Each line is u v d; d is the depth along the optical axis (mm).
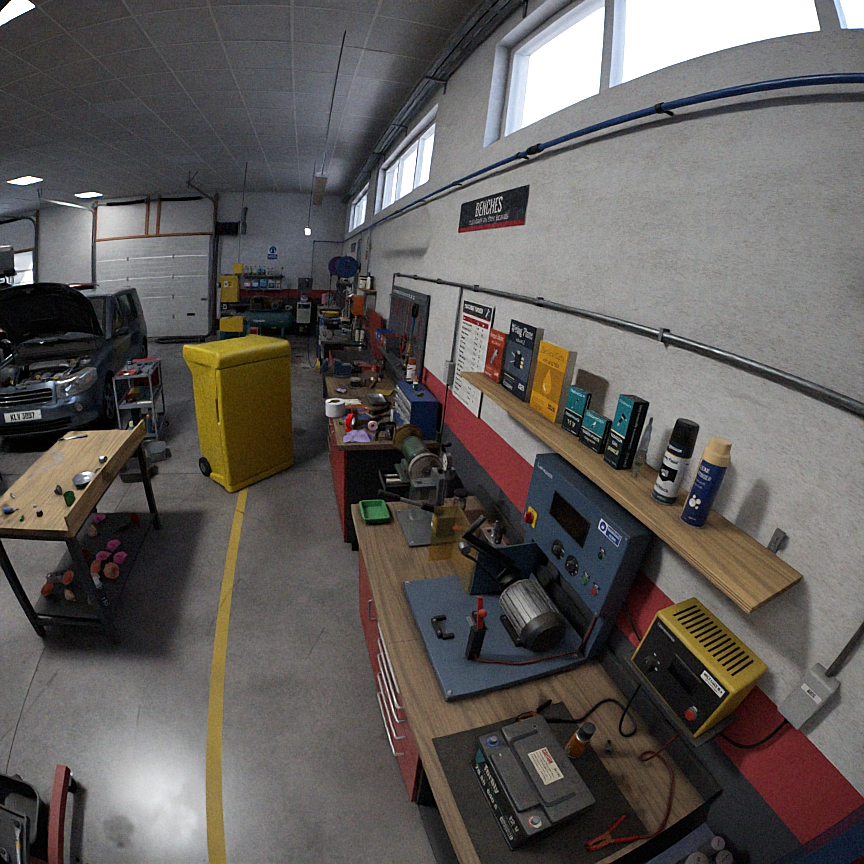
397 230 4214
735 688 629
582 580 1223
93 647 1688
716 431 913
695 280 939
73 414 3461
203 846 964
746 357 818
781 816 529
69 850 611
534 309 1723
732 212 793
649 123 982
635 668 902
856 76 343
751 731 704
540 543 1475
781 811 536
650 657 849
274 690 1832
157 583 2316
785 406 727
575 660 1243
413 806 1374
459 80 2414
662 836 861
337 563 2904
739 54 620
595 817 744
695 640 765
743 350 825
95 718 1309
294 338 10595
